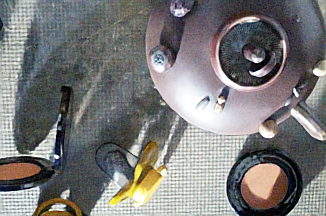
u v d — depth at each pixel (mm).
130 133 407
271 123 314
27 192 412
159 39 309
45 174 364
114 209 419
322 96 410
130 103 402
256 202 421
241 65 299
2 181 352
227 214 426
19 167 384
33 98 397
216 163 416
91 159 409
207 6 295
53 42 389
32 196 413
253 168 415
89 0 384
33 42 388
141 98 402
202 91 305
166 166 414
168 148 411
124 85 399
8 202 412
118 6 387
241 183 416
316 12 309
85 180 413
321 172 424
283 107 313
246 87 296
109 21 388
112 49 393
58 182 412
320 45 311
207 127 324
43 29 387
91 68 395
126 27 390
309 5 305
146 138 409
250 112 309
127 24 390
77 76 395
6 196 411
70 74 395
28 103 397
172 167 415
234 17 289
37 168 382
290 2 298
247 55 286
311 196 427
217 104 304
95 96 399
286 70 302
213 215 425
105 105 401
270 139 415
